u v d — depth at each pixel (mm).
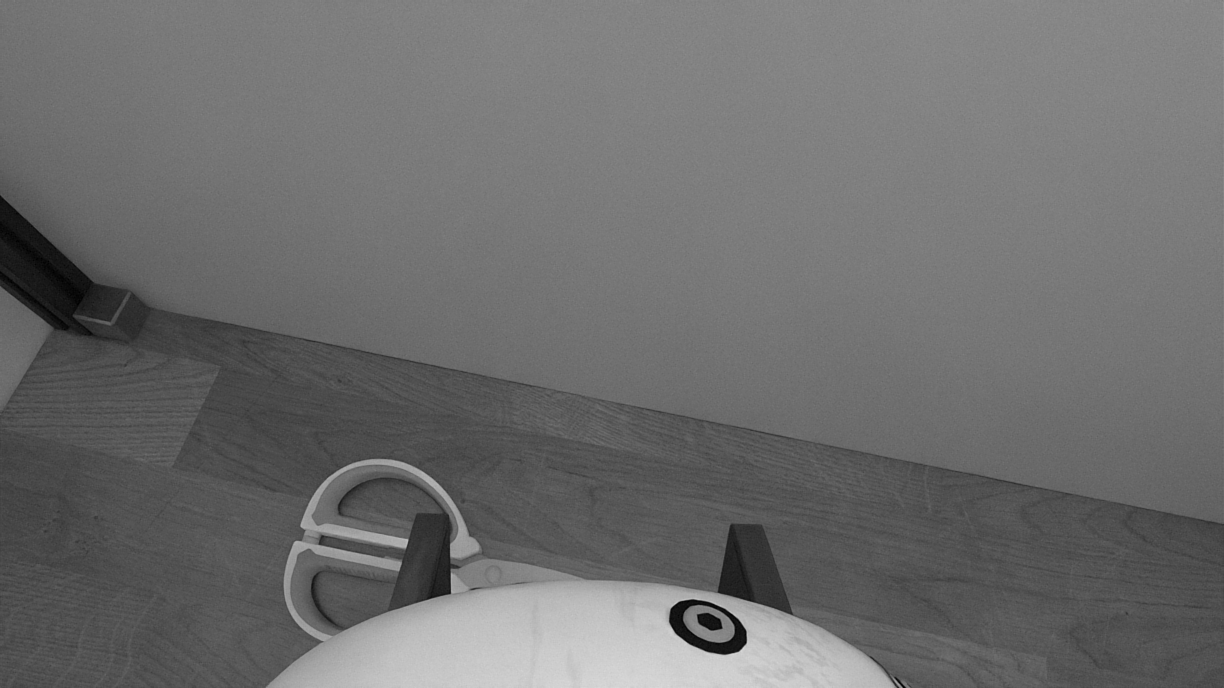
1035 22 202
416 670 60
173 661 413
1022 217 268
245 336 507
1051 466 442
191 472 463
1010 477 468
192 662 413
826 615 435
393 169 320
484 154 299
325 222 369
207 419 479
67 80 311
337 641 69
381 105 286
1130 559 454
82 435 472
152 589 431
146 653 415
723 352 402
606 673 58
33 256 451
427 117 287
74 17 276
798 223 297
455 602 68
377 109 289
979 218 273
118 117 327
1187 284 280
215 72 288
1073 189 251
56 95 322
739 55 232
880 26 213
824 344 374
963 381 377
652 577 442
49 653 413
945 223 279
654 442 481
